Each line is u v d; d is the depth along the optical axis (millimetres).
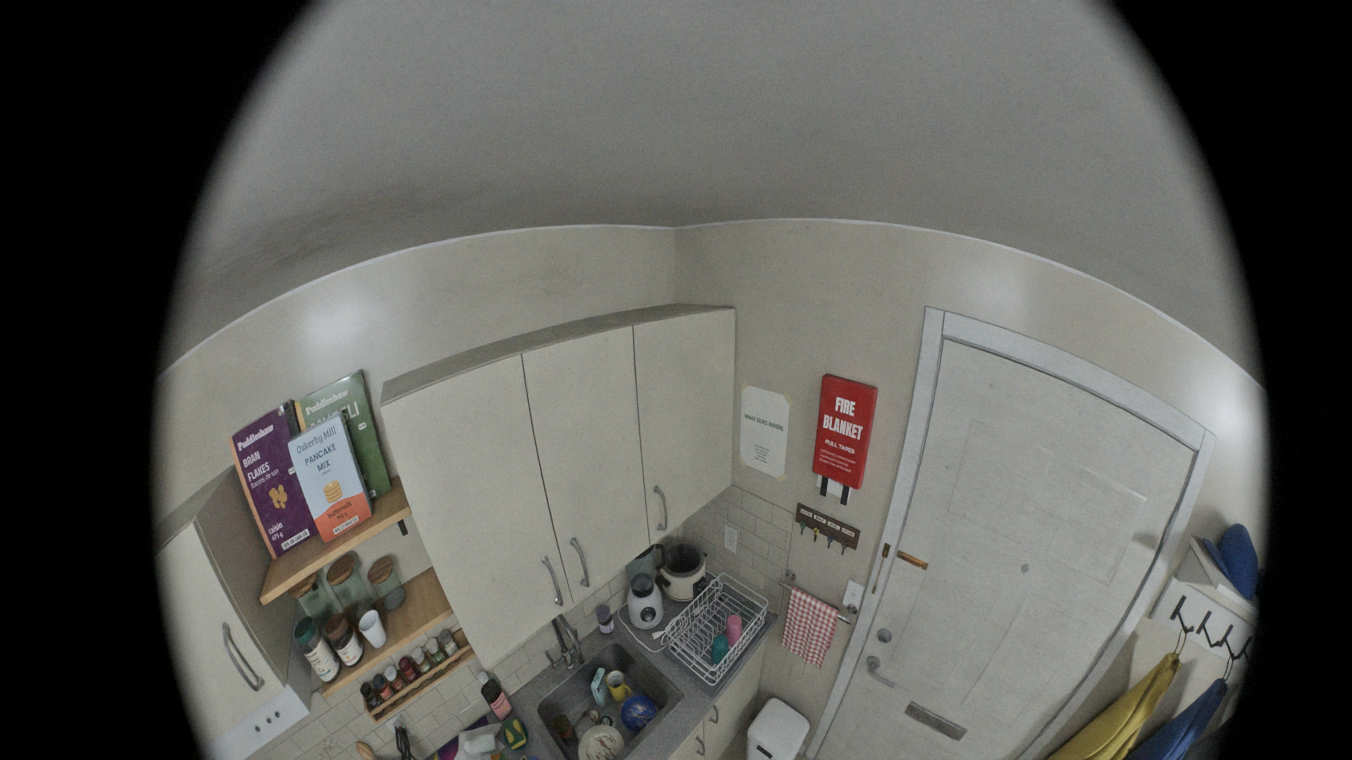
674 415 1089
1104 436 508
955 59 117
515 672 1155
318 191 147
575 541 887
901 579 1074
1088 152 114
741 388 1294
